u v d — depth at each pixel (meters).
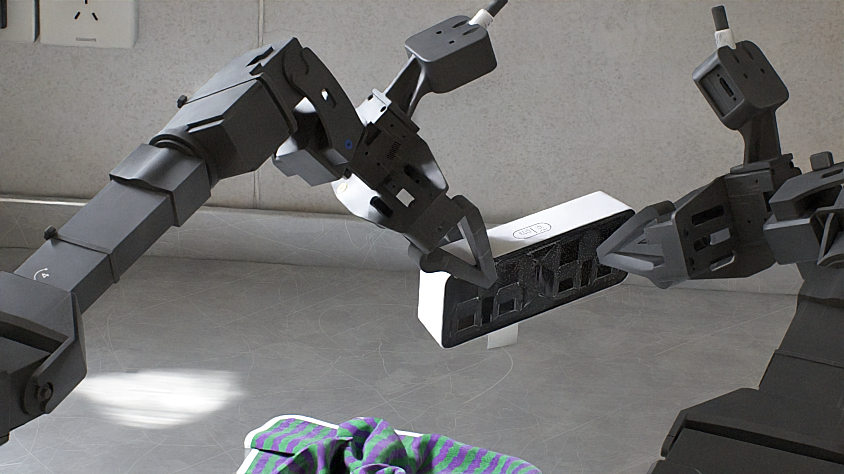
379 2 1.944
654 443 1.729
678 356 1.882
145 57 1.970
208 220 2.004
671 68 1.962
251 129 1.243
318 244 2.011
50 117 1.994
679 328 1.936
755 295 2.014
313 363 1.829
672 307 1.978
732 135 1.986
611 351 1.884
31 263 1.178
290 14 1.950
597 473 1.677
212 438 1.695
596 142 1.991
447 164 2.003
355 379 1.805
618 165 2.000
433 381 1.810
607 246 1.396
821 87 1.966
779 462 1.027
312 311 1.926
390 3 1.944
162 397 1.754
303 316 1.915
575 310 1.960
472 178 2.008
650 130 1.986
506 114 1.983
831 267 1.186
